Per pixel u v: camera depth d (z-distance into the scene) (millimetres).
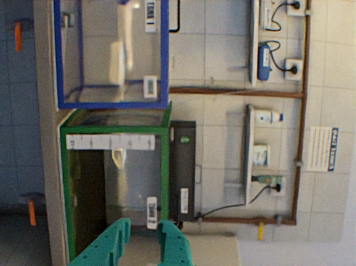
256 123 2224
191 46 2111
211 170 2331
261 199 2368
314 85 2130
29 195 1905
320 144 2235
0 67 2203
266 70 2015
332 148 2237
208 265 2189
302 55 2082
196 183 2199
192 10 2048
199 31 2082
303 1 1956
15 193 2455
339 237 2414
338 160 2258
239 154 2289
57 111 1735
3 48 2166
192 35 2092
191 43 2106
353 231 2410
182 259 210
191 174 2157
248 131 2159
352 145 2222
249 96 2178
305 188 2328
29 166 2391
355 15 1979
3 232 2299
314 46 2060
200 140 2278
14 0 2072
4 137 2340
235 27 2062
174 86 2188
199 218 2376
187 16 2060
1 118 2303
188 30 2084
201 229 2455
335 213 2365
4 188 2449
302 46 2066
